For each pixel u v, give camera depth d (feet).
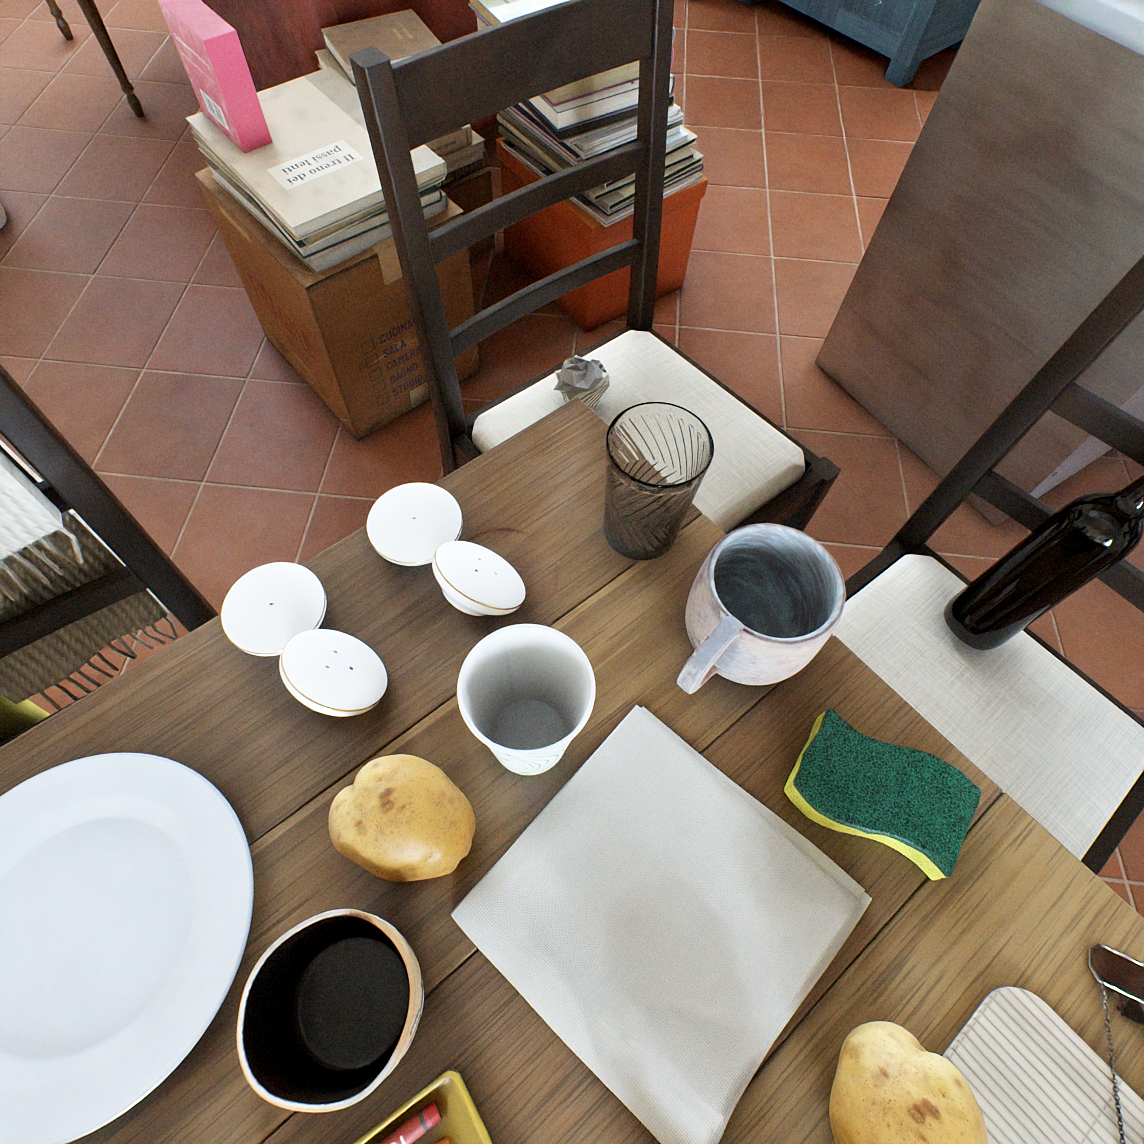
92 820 1.542
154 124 7.184
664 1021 1.395
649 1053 1.358
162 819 1.537
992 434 2.668
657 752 1.653
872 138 7.350
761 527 1.643
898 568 3.072
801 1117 1.337
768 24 8.482
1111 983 1.451
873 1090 1.198
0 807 1.518
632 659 1.787
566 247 5.432
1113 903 1.533
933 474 5.211
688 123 7.413
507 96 2.582
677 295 6.110
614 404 3.435
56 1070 1.319
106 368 5.540
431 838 1.376
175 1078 1.345
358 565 1.901
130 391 5.433
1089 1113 1.342
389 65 2.209
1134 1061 1.395
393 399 5.182
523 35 2.487
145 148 6.979
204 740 1.660
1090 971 1.469
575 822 1.572
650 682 1.757
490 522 1.978
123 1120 1.313
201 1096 1.332
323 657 1.626
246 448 5.185
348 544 1.933
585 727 1.698
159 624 4.480
